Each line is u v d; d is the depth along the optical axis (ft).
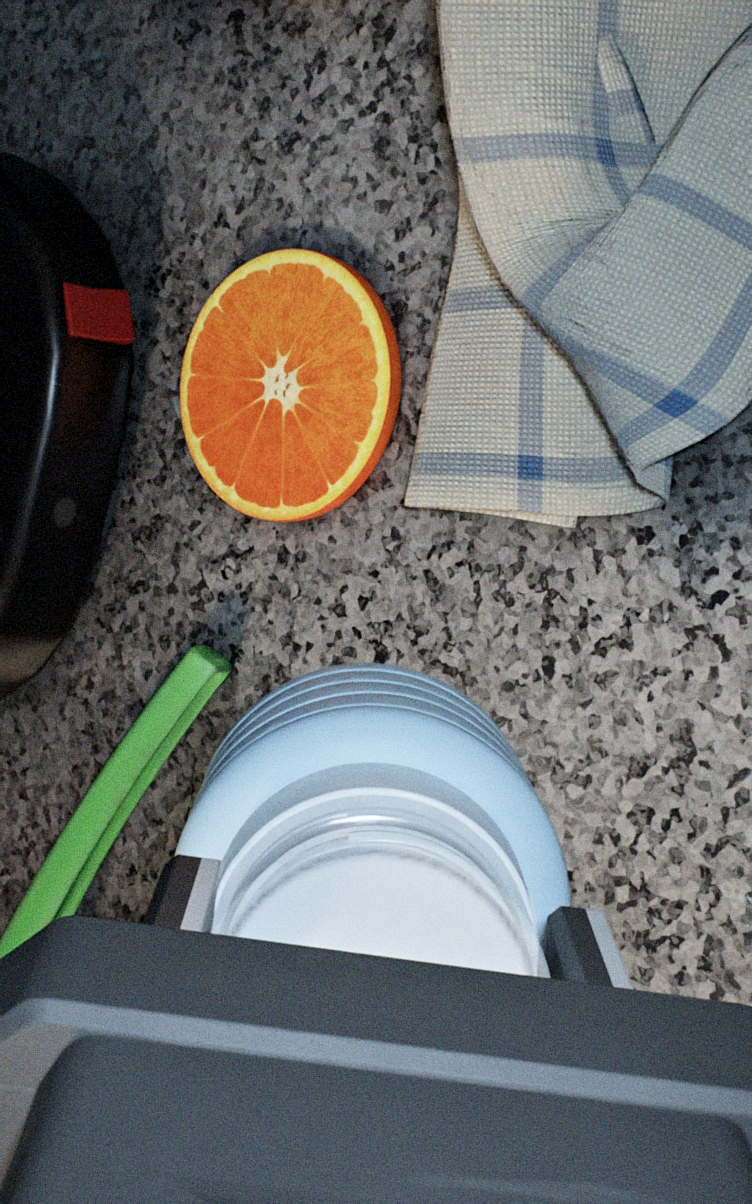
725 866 1.428
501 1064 0.689
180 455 1.766
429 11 1.591
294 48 1.680
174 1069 0.666
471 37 1.347
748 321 1.352
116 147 1.815
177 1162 0.610
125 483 1.810
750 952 1.415
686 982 1.448
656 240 1.332
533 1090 0.687
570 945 0.908
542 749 1.526
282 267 1.664
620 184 1.394
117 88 1.814
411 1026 0.704
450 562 1.580
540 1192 0.623
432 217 1.590
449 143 1.579
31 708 1.891
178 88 1.766
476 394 1.518
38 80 1.881
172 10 1.770
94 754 1.837
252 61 1.710
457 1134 0.650
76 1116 0.628
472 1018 0.717
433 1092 0.676
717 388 1.339
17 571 1.728
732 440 1.422
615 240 1.334
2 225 1.724
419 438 1.541
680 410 1.342
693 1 1.382
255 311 1.684
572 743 1.509
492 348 1.516
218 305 1.710
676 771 1.452
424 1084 0.680
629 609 1.477
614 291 1.335
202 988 0.710
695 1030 0.733
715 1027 0.738
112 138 1.819
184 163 1.762
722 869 1.429
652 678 1.465
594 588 1.496
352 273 1.620
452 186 1.577
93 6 1.834
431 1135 0.648
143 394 1.795
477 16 1.342
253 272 1.685
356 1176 0.617
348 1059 0.685
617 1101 0.687
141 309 1.796
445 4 1.352
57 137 1.865
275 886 0.881
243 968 0.730
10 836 1.911
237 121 1.722
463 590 1.572
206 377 1.720
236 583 1.725
